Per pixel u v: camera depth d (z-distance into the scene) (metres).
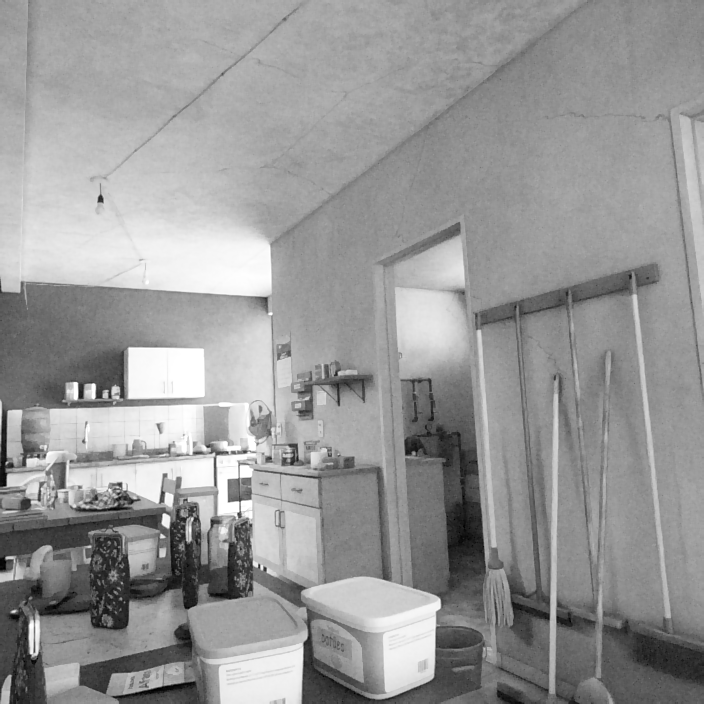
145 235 4.794
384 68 2.690
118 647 0.983
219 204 4.213
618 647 2.155
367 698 0.757
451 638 2.471
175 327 6.688
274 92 2.838
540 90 2.514
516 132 2.632
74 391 5.946
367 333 3.729
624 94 2.164
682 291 1.965
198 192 3.982
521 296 2.592
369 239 3.723
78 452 6.037
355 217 3.883
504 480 2.667
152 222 4.506
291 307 4.772
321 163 3.635
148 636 1.028
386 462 3.523
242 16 2.304
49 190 3.831
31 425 5.592
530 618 2.522
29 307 5.993
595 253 2.263
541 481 2.479
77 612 1.190
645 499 2.070
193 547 1.191
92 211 4.225
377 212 3.645
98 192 3.901
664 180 2.025
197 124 3.098
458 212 2.972
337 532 3.402
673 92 2.002
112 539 1.102
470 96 2.905
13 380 5.843
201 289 6.726
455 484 5.703
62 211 4.197
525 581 2.549
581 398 2.309
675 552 1.974
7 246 4.525
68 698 0.730
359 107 3.012
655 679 2.030
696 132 1.997
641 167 2.101
